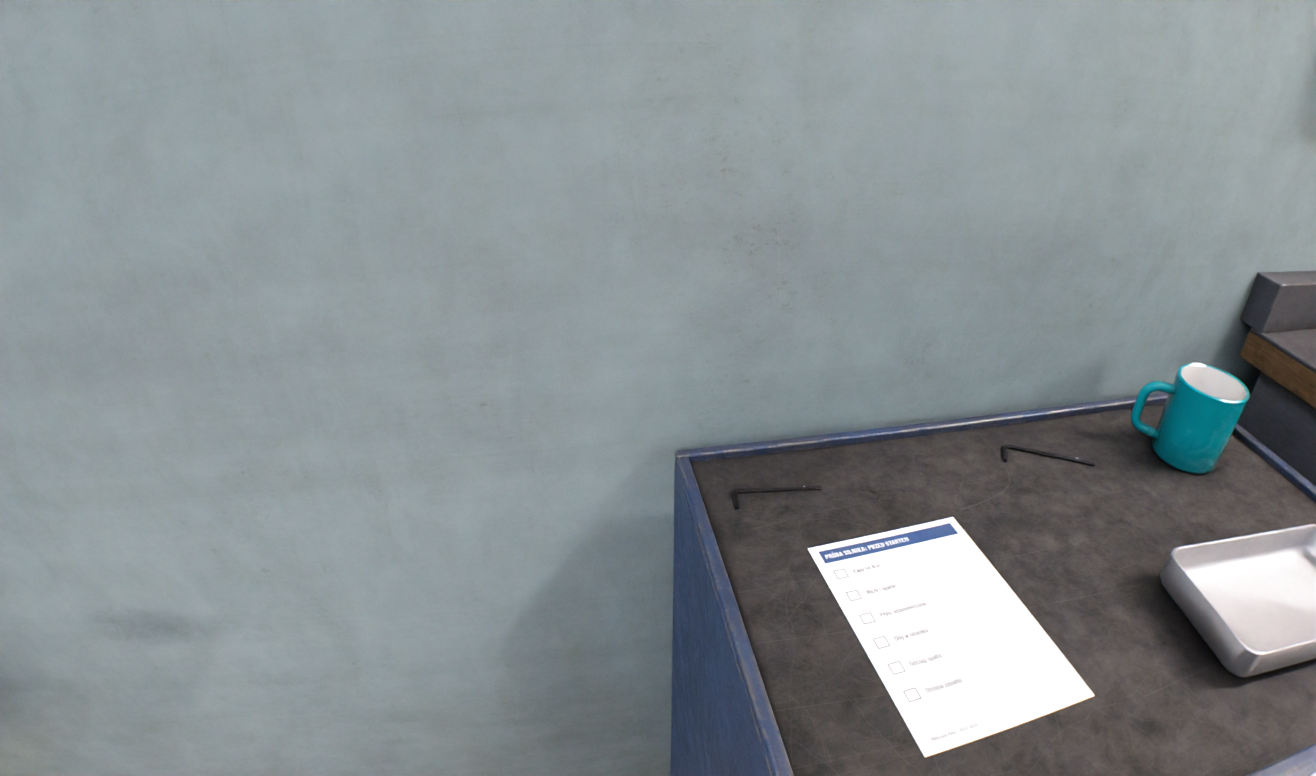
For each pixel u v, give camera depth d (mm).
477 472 749
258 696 884
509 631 884
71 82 482
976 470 700
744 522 643
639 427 754
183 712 883
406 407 695
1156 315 799
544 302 664
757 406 765
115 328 596
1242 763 405
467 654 895
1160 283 774
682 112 594
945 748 442
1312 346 770
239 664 847
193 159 537
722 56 574
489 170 592
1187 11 603
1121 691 469
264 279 603
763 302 702
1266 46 633
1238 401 629
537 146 589
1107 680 478
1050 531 620
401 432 709
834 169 642
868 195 660
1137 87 640
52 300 569
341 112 544
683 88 583
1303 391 740
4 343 579
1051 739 441
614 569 855
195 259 581
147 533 719
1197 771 406
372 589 812
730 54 574
